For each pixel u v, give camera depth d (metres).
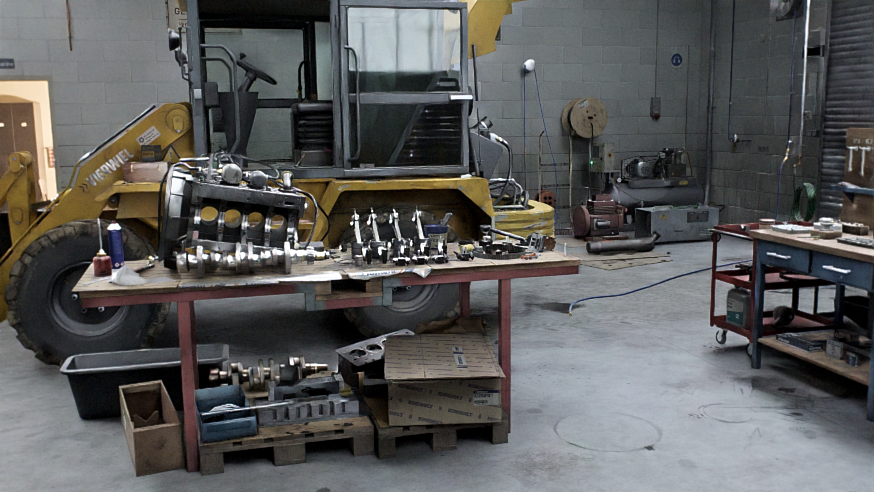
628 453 3.854
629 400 4.571
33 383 5.001
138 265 4.034
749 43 10.793
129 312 5.170
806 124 9.845
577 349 5.585
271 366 4.367
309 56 6.673
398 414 3.832
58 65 9.604
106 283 3.593
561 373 5.068
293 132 6.422
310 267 3.919
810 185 9.733
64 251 4.996
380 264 3.975
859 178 5.018
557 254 4.197
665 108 11.848
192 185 3.707
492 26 5.786
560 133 11.459
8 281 5.269
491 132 11.181
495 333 6.026
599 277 8.063
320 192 5.593
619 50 11.520
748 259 8.953
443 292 5.715
